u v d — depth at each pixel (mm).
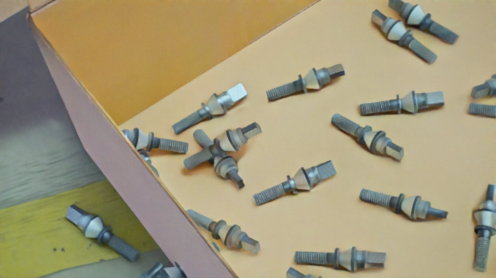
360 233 443
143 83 474
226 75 497
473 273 427
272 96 481
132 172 391
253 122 451
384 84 485
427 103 466
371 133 459
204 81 496
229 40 492
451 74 484
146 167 357
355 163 462
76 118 442
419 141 465
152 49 460
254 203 456
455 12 504
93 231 448
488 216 430
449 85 481
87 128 430
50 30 412
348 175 459
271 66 497
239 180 450
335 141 470
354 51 497
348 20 508
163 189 351
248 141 474
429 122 470
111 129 374
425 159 460
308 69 494
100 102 464
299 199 455
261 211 453
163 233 413
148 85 477
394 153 454
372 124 473
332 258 429
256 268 438
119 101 472
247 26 495
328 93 485
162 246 439
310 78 479
